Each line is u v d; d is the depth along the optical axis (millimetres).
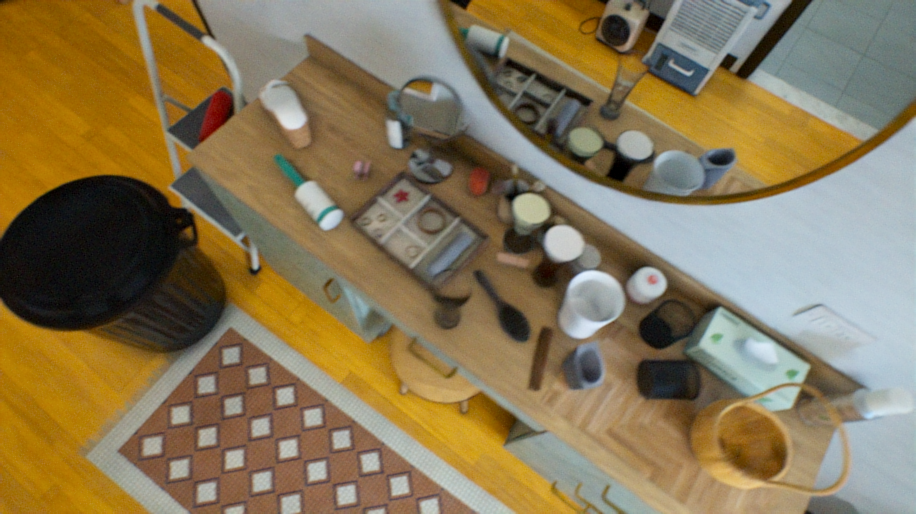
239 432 1699
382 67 1201
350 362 1820
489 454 1721
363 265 1112
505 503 1662
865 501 1358
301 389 1768
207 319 1761
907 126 600
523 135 1022
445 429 1746
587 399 1019
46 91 2220
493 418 1770
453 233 1150
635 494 965
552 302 1103
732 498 959
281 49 1454
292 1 1223
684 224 967
